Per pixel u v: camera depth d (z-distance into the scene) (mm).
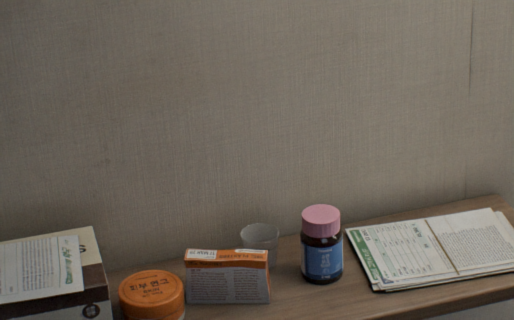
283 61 1211
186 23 1160
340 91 1248
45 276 1082
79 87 1157
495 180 1364
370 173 1307
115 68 1159
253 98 1220
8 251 1119
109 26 1137
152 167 1222
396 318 1175
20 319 1080
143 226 1251
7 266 1096
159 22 1151
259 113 1231
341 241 1207
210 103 1208
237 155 1246
